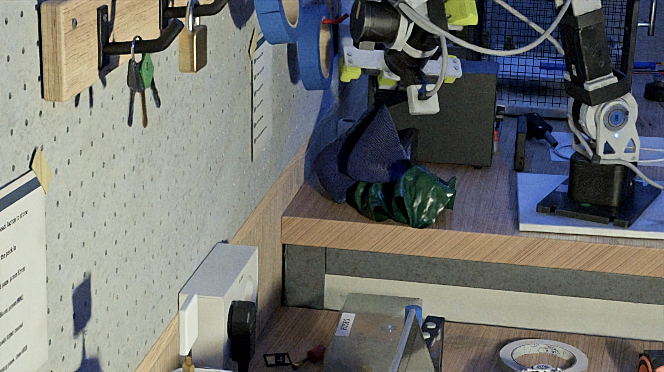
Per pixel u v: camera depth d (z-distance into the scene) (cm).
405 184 179.0
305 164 194.9
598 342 173.1
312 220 179.5
